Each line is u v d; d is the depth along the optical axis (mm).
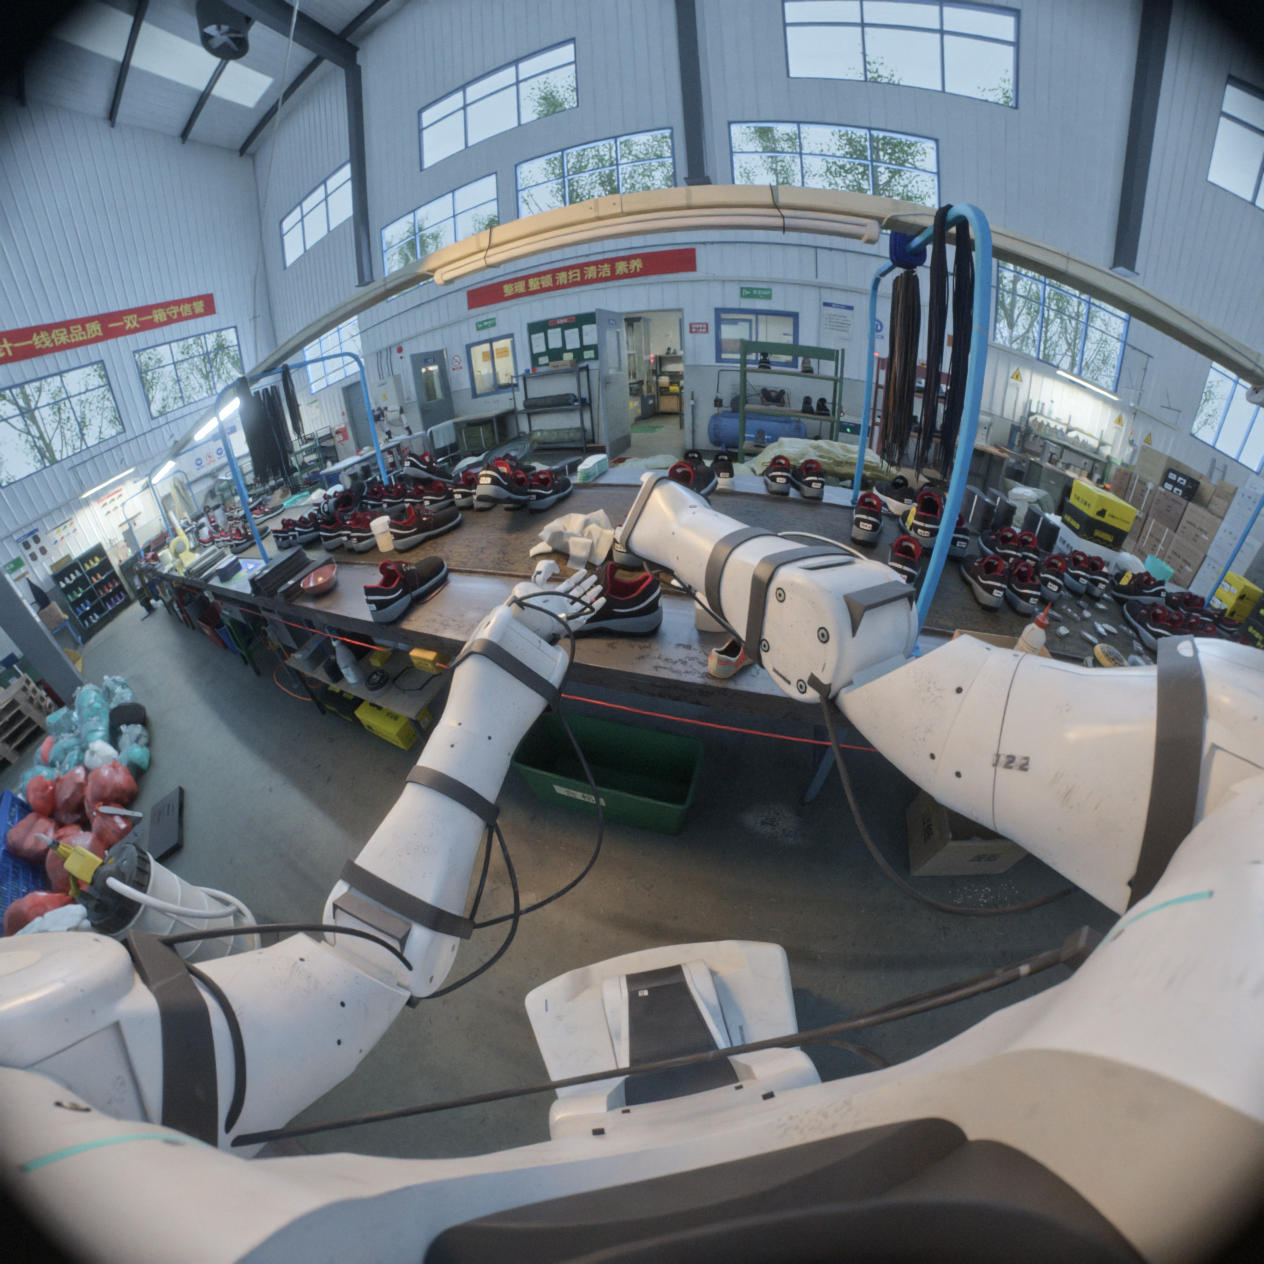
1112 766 78
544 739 1413
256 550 1765
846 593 232
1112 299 320
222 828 1090
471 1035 709
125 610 3530
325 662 1348
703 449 5403
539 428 5852
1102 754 83
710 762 1492
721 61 1596
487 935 977
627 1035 387
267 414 1208
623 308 4410
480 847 1226
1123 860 66
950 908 158
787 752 1498
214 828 1077
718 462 1588
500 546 1308
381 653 1459
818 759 1192
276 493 2732
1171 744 55
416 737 1602
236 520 2384
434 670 980
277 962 113
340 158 2679
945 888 951
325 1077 80
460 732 331
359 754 1524
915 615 245
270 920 837
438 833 272
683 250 3666
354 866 230
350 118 2036
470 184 3294
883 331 3607
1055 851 99
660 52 1602
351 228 3751
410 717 1252
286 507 2572
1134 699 78
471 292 4532
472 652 369
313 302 4817
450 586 1118
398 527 1297
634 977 592
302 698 1792
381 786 1401
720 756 1510
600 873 1164
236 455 5721
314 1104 394
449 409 5857
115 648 2461
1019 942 704
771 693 738
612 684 842
